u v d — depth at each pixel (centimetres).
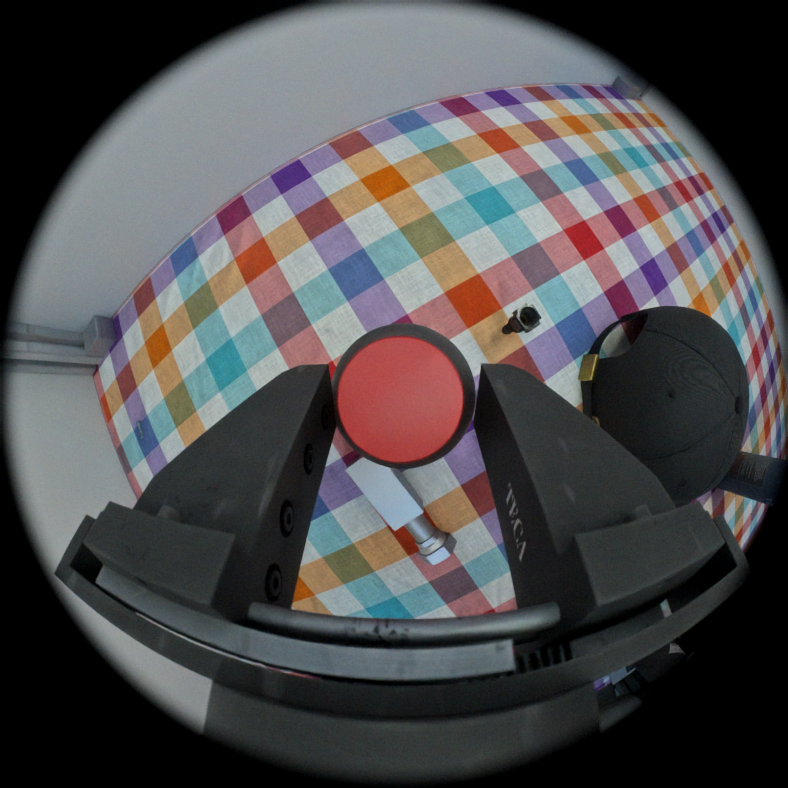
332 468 26.5
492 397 8.9
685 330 16.0
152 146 13.4
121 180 13.8
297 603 26.8
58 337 19.5
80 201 11.5
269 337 26.6
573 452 6.3
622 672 23.7
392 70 18.9
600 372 23.1
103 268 20.4
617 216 25.2
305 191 26.4
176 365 27.0
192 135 15.5
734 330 24.4
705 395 14.0
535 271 25.7
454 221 25.9
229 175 23.3
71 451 19.8
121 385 27.4
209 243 26.8
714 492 24.7
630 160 24.9
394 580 26.4
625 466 5.7
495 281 25.9
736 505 24.4
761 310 23.8
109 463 25.5
